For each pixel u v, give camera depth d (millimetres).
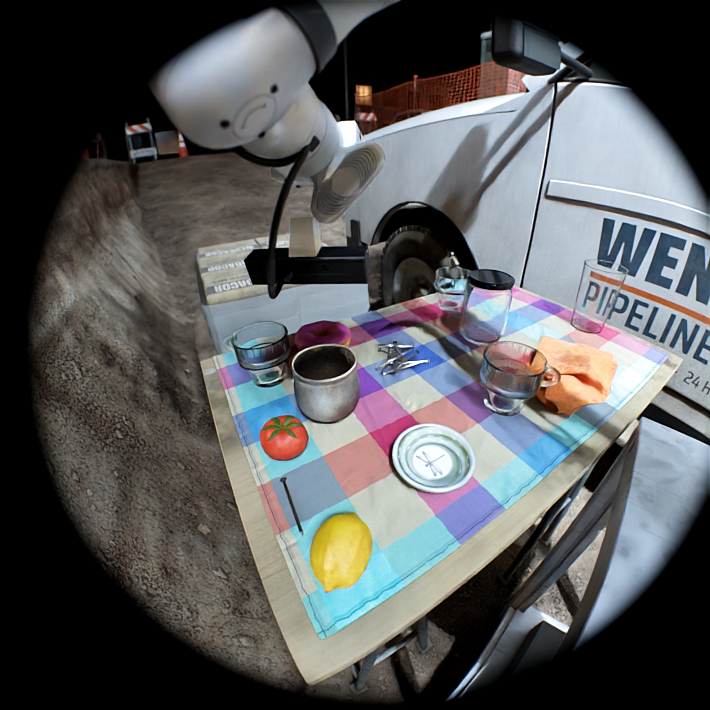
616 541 259
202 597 679
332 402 395
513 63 622
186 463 1050
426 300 779
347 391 402
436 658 738
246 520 313
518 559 840
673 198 660
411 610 245
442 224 1592
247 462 376
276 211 222
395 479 357
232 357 569
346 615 241
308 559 281
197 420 1334
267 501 332
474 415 443
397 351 568
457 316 705
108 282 1534
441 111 1267
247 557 899
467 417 440
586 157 812
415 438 391
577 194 868
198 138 139
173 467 984
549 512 732
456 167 1232
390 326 667
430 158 1333
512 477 356
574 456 378
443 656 741
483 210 1192
